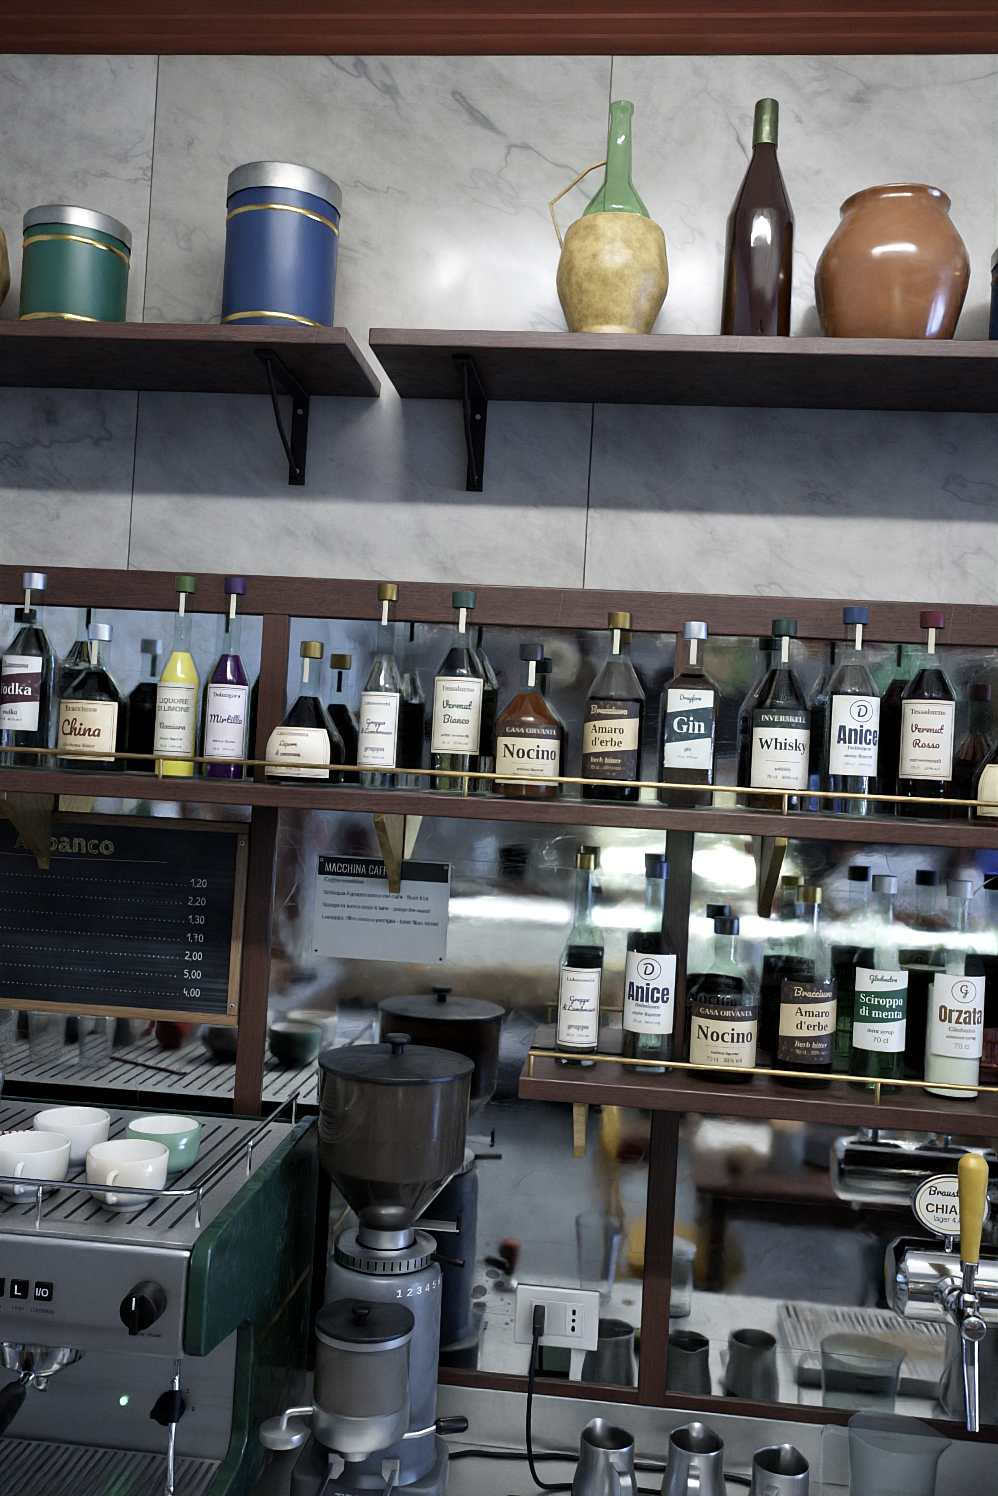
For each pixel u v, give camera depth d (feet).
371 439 6.394
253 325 5.655
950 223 5.580
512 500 6.314
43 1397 5.252
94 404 6.542
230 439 6.465
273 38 6.428
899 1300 5.146
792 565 6.171
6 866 6.434
